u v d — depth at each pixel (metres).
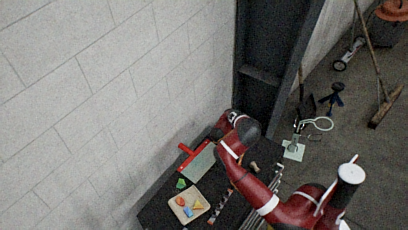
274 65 2.067
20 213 1.349
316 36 3.312
